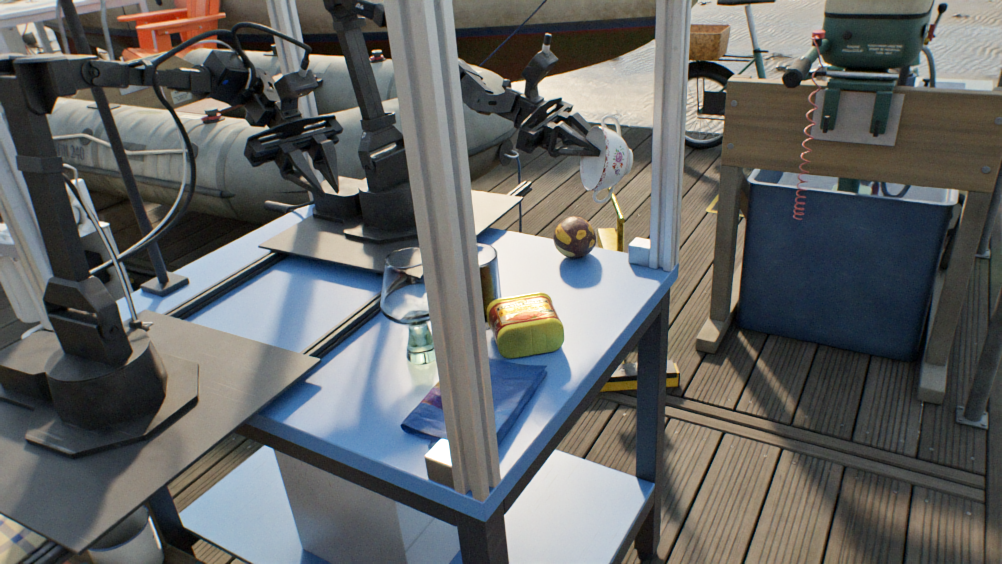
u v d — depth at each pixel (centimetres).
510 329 104.2
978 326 230.2
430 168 64.1
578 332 112.0
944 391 197.5
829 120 186.2
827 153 195.2
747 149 205.1
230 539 144.6
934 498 171.5
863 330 218.4
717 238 221.9
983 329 228.6
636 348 232.7
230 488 157.0
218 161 247.8
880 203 199.5
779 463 184.7
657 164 118.5
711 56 353.9
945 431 190.5
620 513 143.3
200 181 253.7
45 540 107.9
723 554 161.8
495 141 257.2
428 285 71.0
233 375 103.8
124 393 93.3
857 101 185.6
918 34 173.9
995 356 181.8
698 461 187.1
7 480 88.0
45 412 97.8
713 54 353.1
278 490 155.4
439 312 72.1
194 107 297.7
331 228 146.3
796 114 194.5
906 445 187.1
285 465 129.3
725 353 227.1
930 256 199.6
